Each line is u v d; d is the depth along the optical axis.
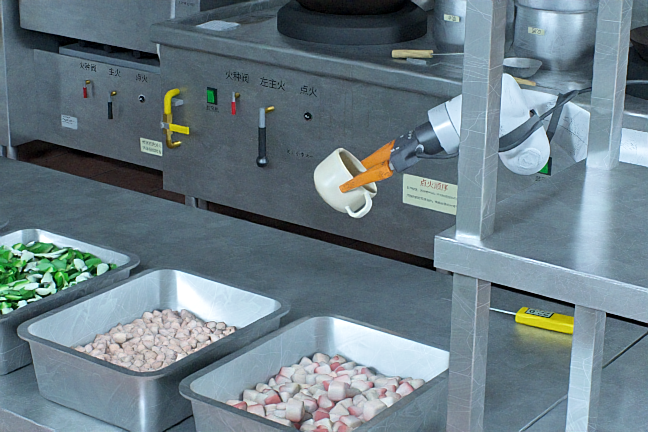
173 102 4.407
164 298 2.203
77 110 5.299
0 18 5.205
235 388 1.907
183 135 4.466
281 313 2.042
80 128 5.315
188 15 4.487
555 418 1.968
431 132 2.101
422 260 4.746
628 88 3.753
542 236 1.483
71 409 1.972
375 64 3.916
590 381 1.791
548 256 1.429
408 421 1.829
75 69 5.249
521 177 3.790
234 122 4.328
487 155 1.444
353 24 4.251
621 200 1.595
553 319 2.243
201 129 4.415
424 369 1.956
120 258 2.257
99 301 2.098
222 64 4.296
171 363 2.023
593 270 1.395
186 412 1.941
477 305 1.494
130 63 5.105
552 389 2.052
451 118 2.080
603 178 1.670
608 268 1.400
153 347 2.055
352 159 2.188
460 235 1.481
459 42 4.124
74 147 5.361
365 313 2.300
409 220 4.041
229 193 4.416
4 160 3.040
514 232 1.493
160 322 2.151
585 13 3.949
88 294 2.098
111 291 2.116
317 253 2.549
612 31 1.649
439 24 4.161
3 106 5.322
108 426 1.927
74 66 5.247
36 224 2.670
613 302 1.379
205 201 4.918
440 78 3.800
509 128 2.078
